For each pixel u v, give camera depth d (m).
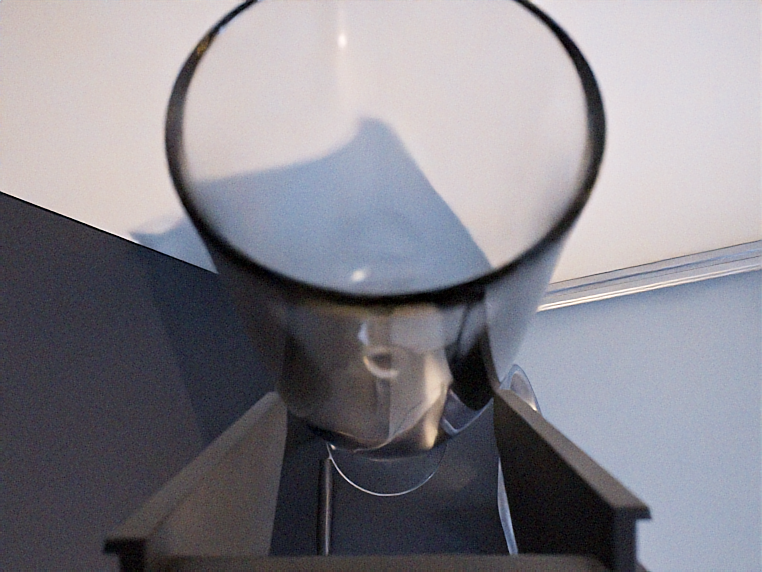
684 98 0.357
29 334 0.376
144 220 0.443
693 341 0.692
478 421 0.471
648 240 0.622
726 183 0.493
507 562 0.063
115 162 0.359
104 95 0.296
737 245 0.672
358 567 0.062
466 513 0.412
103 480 0.404
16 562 0.338
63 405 0.387
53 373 0.386
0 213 0.376
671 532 0.654
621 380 0.715
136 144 0.342
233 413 0.555
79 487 0.385
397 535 0.448
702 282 0.704
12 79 0.279
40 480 0.361
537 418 0.107
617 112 0.364
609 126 0.380
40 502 0.358
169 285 0.510
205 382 0.526
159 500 0.069
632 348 0.718
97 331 0.427
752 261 0.661
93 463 0.399
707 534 0.639
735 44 0.311
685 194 0.507
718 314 0.688
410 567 0.062
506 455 0.123
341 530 0.478
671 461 0.671
